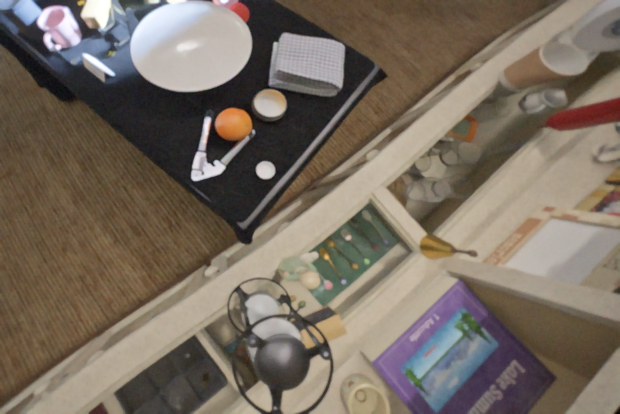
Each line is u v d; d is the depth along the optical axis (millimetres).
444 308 476
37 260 1266
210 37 656
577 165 605
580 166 604
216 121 646
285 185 661
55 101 1527
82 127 1478
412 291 545
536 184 591
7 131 1472
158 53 643
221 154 675
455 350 455
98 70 711
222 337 1045
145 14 806
